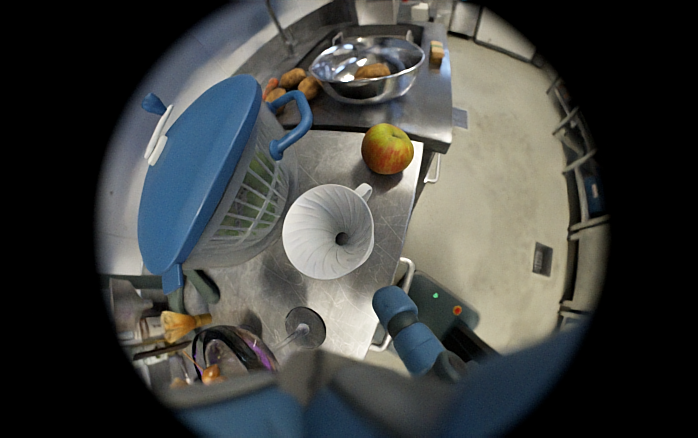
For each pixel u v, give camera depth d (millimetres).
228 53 291
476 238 968
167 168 93
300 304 240
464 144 1102
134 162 194
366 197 192
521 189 932
